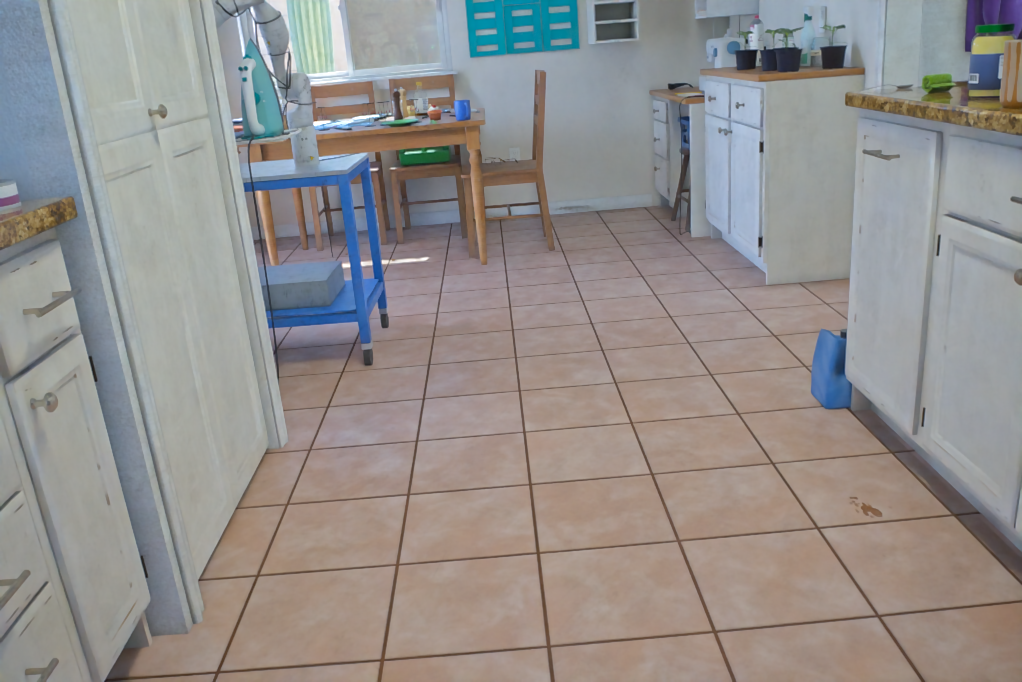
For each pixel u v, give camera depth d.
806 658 1.535
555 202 5.638
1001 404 1.666
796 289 3.664
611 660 1.575
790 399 2.603
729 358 2.965
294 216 5.623
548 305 3.726
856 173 2.235
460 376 3.005
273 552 2.015
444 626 1.708
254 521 2.160
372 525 2.099
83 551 1.425
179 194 1.969
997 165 1.597
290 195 5.577
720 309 3.486
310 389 3.000
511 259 4.571
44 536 1.329
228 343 2.261
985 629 1.563
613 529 1.997
